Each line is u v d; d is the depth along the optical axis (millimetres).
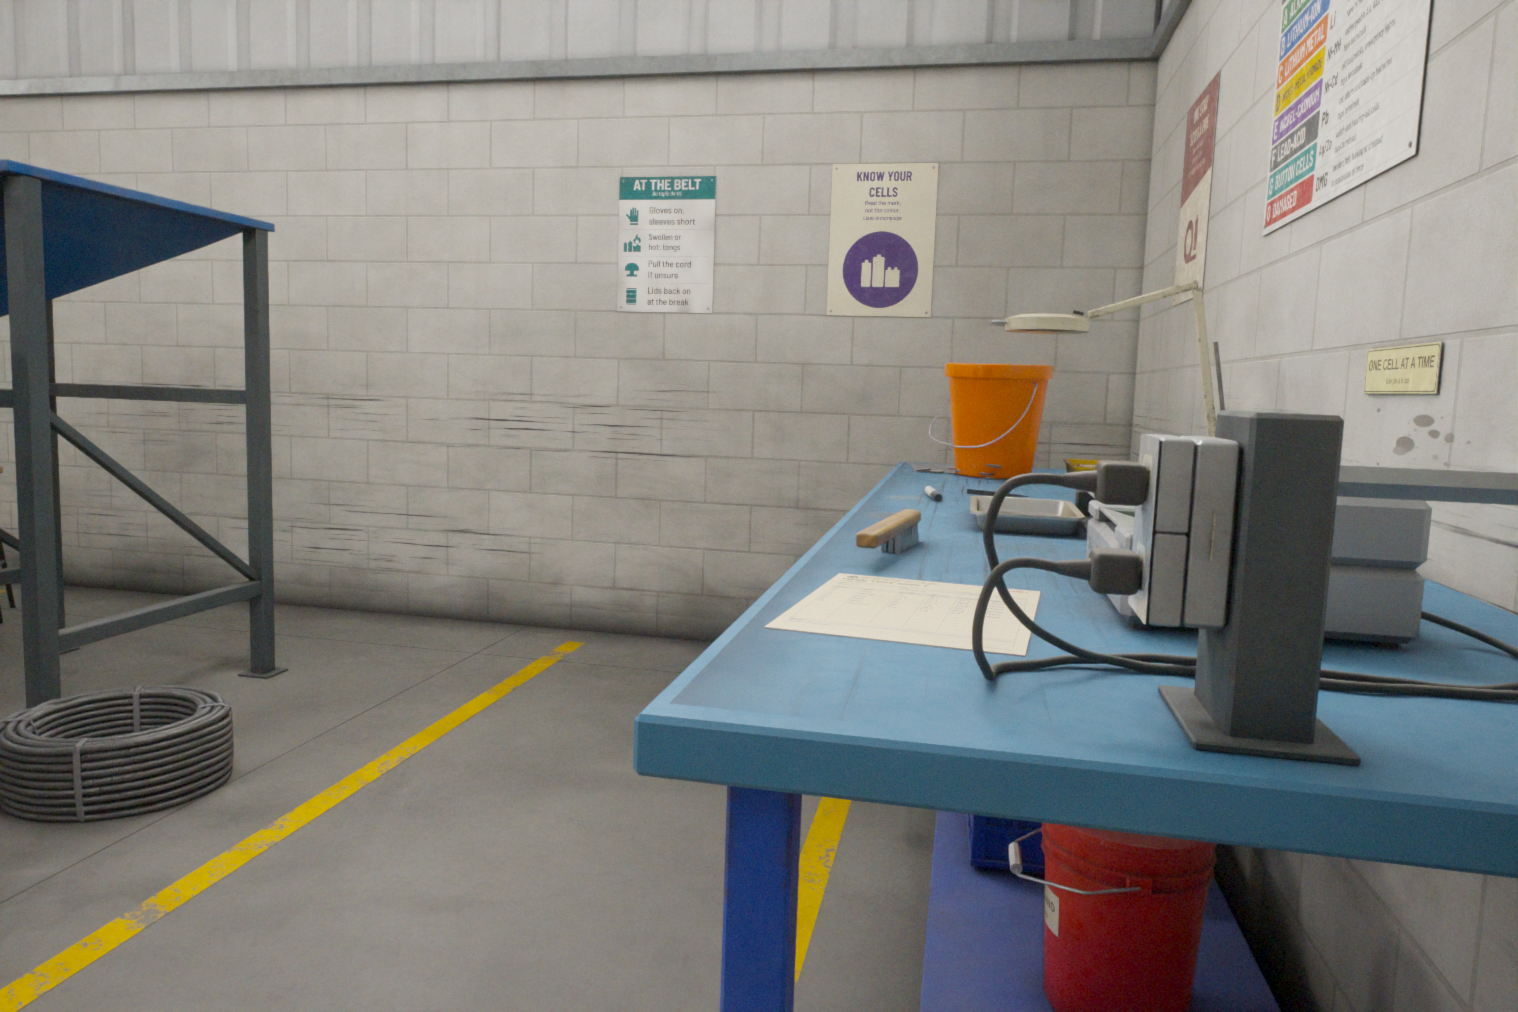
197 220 3336
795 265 4172
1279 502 594
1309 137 1961
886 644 831
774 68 4079
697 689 691
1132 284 3905
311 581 4799
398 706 3411
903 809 2709
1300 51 2049
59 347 4973
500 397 4505
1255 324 2285
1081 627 915
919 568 1191
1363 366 1638
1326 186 1848
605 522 4457
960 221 4018
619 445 4409
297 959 1927
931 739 608
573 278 4380
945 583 1097
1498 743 635
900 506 1821
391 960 1934
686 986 1882
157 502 3183
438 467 4602
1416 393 1426
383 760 2928
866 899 2225
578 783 2811
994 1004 1522
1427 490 609
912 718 645
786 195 4153
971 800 594
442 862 2329
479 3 4363
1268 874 1975
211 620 4487
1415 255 1466
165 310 4826
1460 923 1233
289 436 4749
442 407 4569
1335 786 555
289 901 2136
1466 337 1300
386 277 4566
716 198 4215
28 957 1904
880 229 4082
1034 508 1729
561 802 2681
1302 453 589
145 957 1917
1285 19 2167
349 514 4722
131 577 5012
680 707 652
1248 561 601
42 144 4881
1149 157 3849
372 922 2065
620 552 4456
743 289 4228
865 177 4075
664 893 2222
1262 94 2335
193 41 4658
